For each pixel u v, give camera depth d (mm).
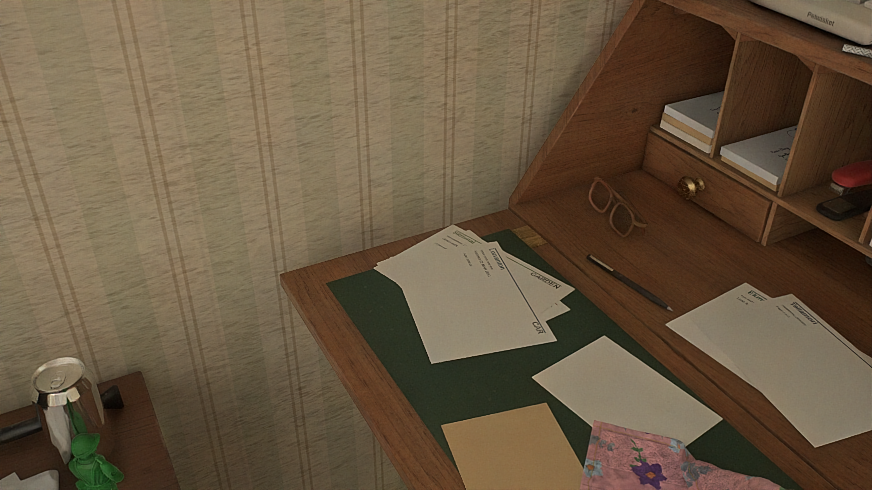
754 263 1033
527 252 1047
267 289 1097
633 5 1087
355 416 1317
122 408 981
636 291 976
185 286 1031
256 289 1088
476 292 968
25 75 812
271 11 903
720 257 1043
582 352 882
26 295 931
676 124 1169
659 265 1026
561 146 1136
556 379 845
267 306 1112
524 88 1139
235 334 1110
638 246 1063
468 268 1010
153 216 959
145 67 866
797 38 873
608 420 797
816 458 761
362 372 855
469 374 852
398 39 1000
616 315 941
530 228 1097
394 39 997
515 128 1169
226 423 1186
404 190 1127
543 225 1103
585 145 1159
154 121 901
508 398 823
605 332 913
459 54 1056
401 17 987
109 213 930
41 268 924
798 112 1160
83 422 859
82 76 839
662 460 750
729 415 808
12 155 845
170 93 894
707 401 824
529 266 1017
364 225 1124
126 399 994
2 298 919
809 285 994
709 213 1136
